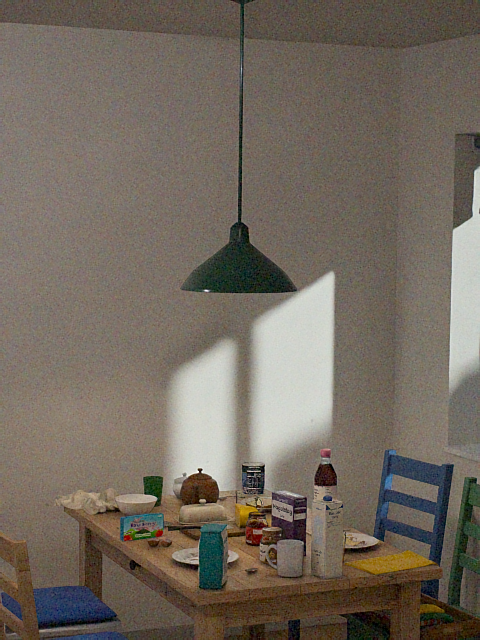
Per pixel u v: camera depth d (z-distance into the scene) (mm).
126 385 5714
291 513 4324
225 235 5839
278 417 6004
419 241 5999
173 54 5684
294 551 4082
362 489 6199
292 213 5955
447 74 5769
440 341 5861
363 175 6078
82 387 5639
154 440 5783
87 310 5623
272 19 5216
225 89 5788
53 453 5612
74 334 5609
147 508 4813
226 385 5894
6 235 5466
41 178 5504
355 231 6084
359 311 6123
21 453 5559
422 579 4197
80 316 5613
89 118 5564
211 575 3949
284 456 6030
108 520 4811
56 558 5652
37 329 5546
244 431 5945
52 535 5637
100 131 5586
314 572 4112
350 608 4196
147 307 5725
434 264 5892
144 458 5771
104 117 5588
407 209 6085
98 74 5564
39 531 5614
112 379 5688
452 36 5654
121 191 5641
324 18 5171
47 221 5528
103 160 5600
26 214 5491
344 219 6058
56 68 5494
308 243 5997
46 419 5589
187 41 5704
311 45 5929
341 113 6012
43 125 5491
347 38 5763
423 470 5230
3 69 5410
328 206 6021
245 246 4536
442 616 4593
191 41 5711
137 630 5817
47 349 5568
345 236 6066
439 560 5125
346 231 6066
